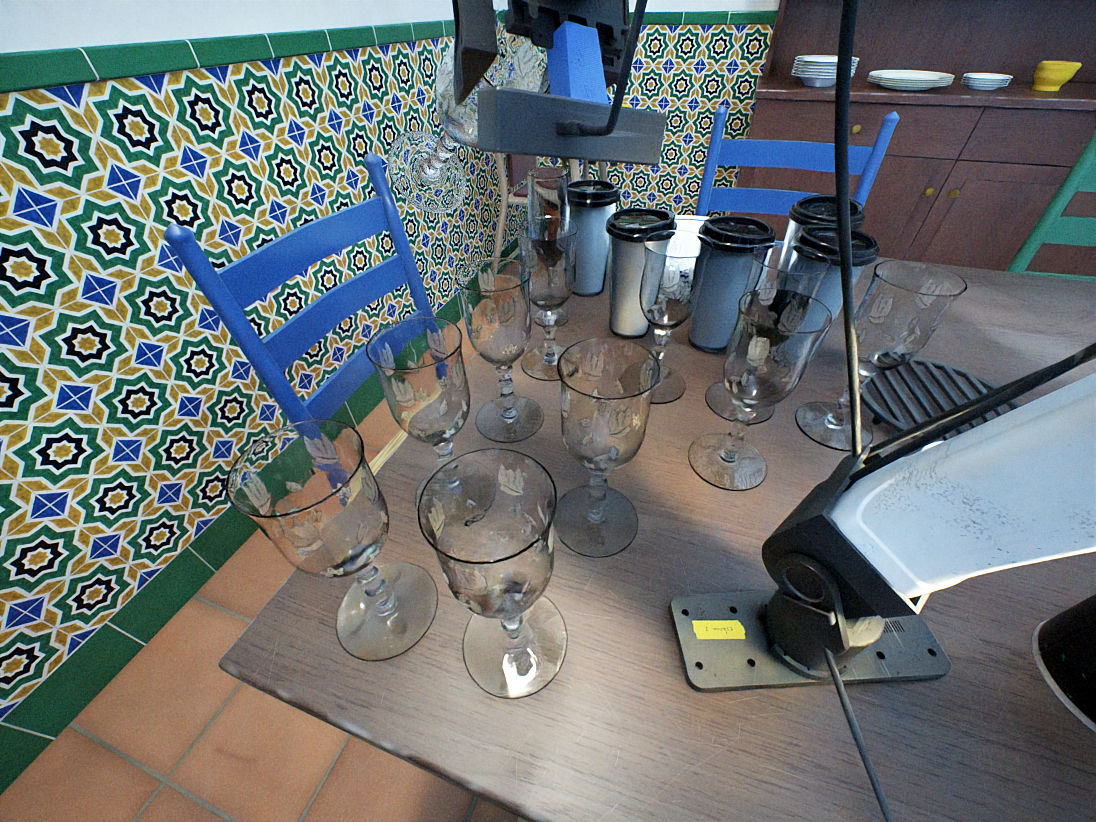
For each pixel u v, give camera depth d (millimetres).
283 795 871
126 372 919
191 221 971
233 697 995
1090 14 1636
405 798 865
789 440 518
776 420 542
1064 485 168
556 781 295
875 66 1908
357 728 318
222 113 981
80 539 908
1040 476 173
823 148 1048
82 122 777
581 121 243
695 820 280
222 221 1031
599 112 264
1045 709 320
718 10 1982
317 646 359
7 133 700
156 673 1033
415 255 1728
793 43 1946
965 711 320
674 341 670
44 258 770
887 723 316
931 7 1751
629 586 392
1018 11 1686
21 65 693
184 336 1009
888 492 225
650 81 2221
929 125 1663
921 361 597
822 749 305
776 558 291
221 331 1085
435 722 320
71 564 903
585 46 256
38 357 790
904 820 279
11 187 716
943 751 304
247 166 1057
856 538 239
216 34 946
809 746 307
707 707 324
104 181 821
